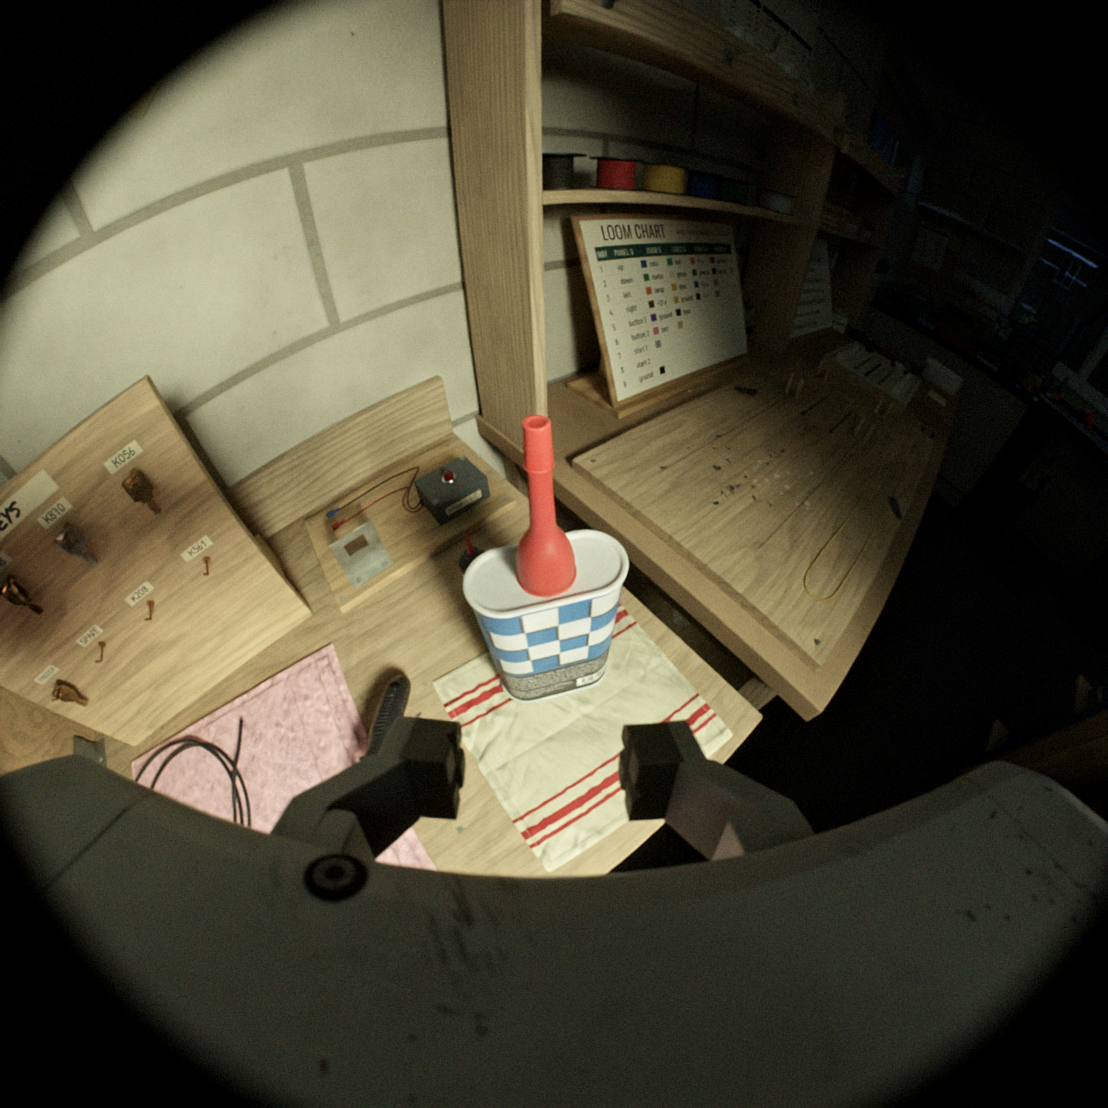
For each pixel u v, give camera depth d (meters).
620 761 0.090
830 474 0.555
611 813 0.307
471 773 0.326
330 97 0.188
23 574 0.130
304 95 0.172
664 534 0.478
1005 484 1.379
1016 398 1.231
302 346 0.380
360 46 0.160
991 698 1.157
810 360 0.874
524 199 0.291
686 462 0.551
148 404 0.171
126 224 0.146
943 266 1.440
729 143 0.501
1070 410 1.190
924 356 1.584
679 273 0.597
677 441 0.580
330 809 0.052
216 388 0.328
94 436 0.147
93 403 0.214
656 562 0.470
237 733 0.316
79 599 0.180
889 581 0.456
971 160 0.888
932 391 0.879
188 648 0.299
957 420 1.604
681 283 0.609
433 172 0.324
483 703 0.366
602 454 0.556
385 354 0.468
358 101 0.208
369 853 0.052
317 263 0.323
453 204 0.372
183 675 0.306
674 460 0.552
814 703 0.363
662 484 0.522
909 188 1.178
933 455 0.661
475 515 0.493
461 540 0.484
